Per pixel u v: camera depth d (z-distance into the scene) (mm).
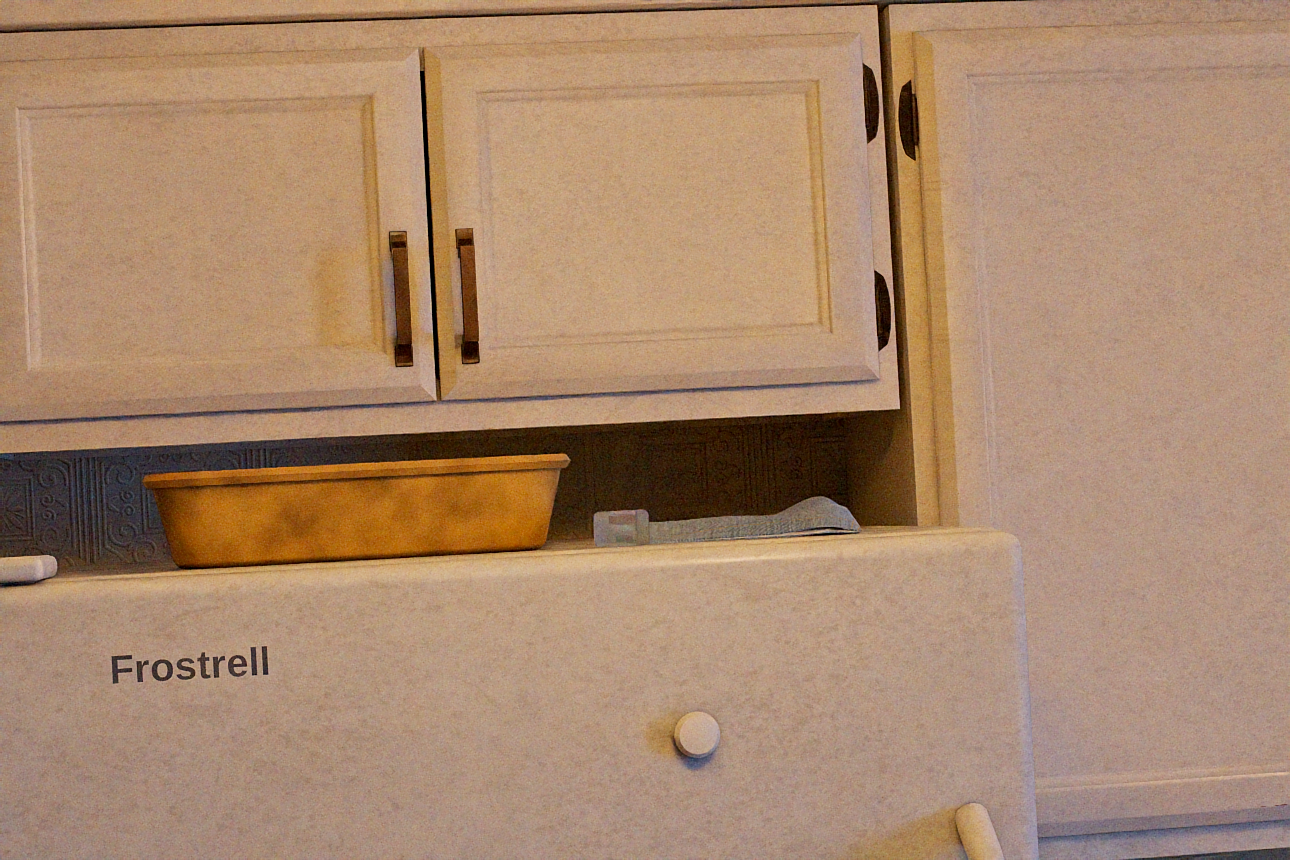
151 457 2635
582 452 2686
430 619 1885
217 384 2322
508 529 2033
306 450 2653
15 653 1851
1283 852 2759
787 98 2397
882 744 1921
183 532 1999
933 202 2407
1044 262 2420
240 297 2334
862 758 1919
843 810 1916
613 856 1896
